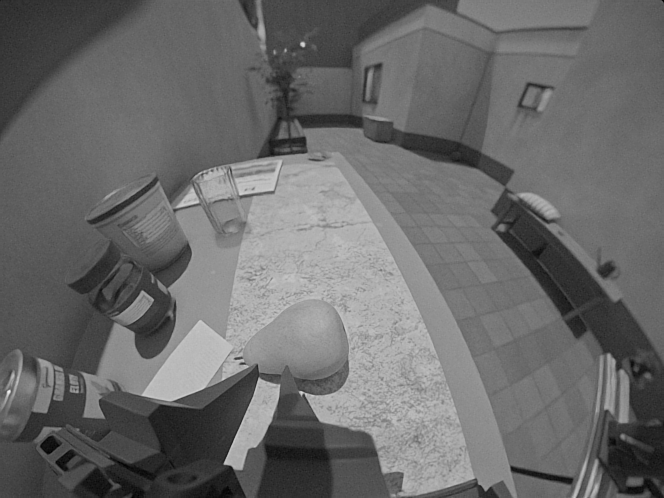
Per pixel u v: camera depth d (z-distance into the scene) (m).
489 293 1.117
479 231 1.579
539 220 1.033
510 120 1.928
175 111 0.421
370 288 0.213
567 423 0.510
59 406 0.065
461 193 2.131
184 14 0.275
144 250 0.204
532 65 1.046
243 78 1.181
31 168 0.095
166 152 0.421
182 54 0.360
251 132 1.570
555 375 0.696
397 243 0.261
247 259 0.247
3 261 0.078
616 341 0.573
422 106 2.731
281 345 0.119
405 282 0.216
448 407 0.132
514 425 0.603
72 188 0.170
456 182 2.389
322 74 4.577
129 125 0.262
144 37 0.190
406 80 2.497
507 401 0.686
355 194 0.352
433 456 0.109
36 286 0.124
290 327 0.119
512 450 0.532
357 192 0.359
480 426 0.117
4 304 0.079
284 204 0.333
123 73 0.190
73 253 0.186
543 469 0.421
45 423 0.051
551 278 1.183
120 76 0.187
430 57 1.884
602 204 0.605
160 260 0.232
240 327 0.188
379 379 0.153
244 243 0.268
